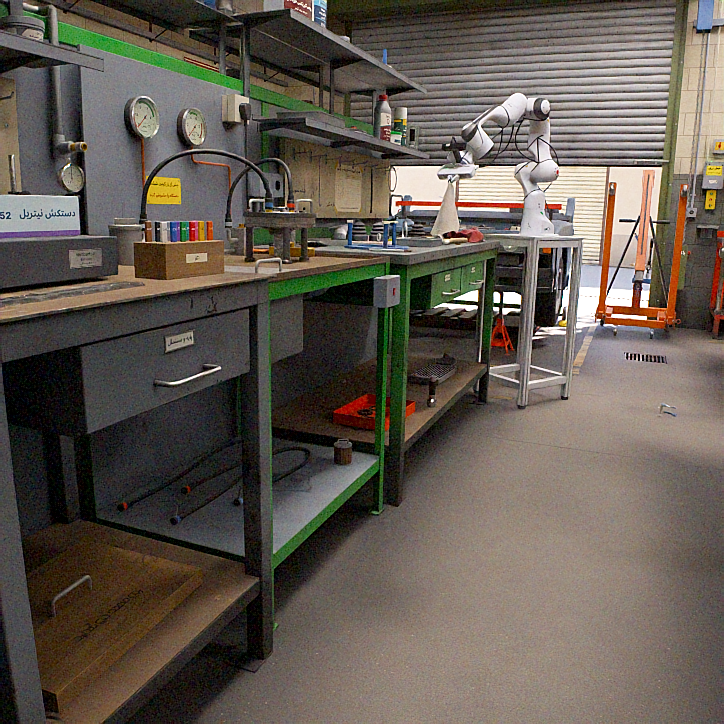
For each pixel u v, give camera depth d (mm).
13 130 1401
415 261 2151
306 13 2295
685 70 5808
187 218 1991
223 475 2035
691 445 2971
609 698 1377
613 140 6101
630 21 5833
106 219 1684
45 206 1111
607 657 1512
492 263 3421
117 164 1697
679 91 5856
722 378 4263
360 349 3503
